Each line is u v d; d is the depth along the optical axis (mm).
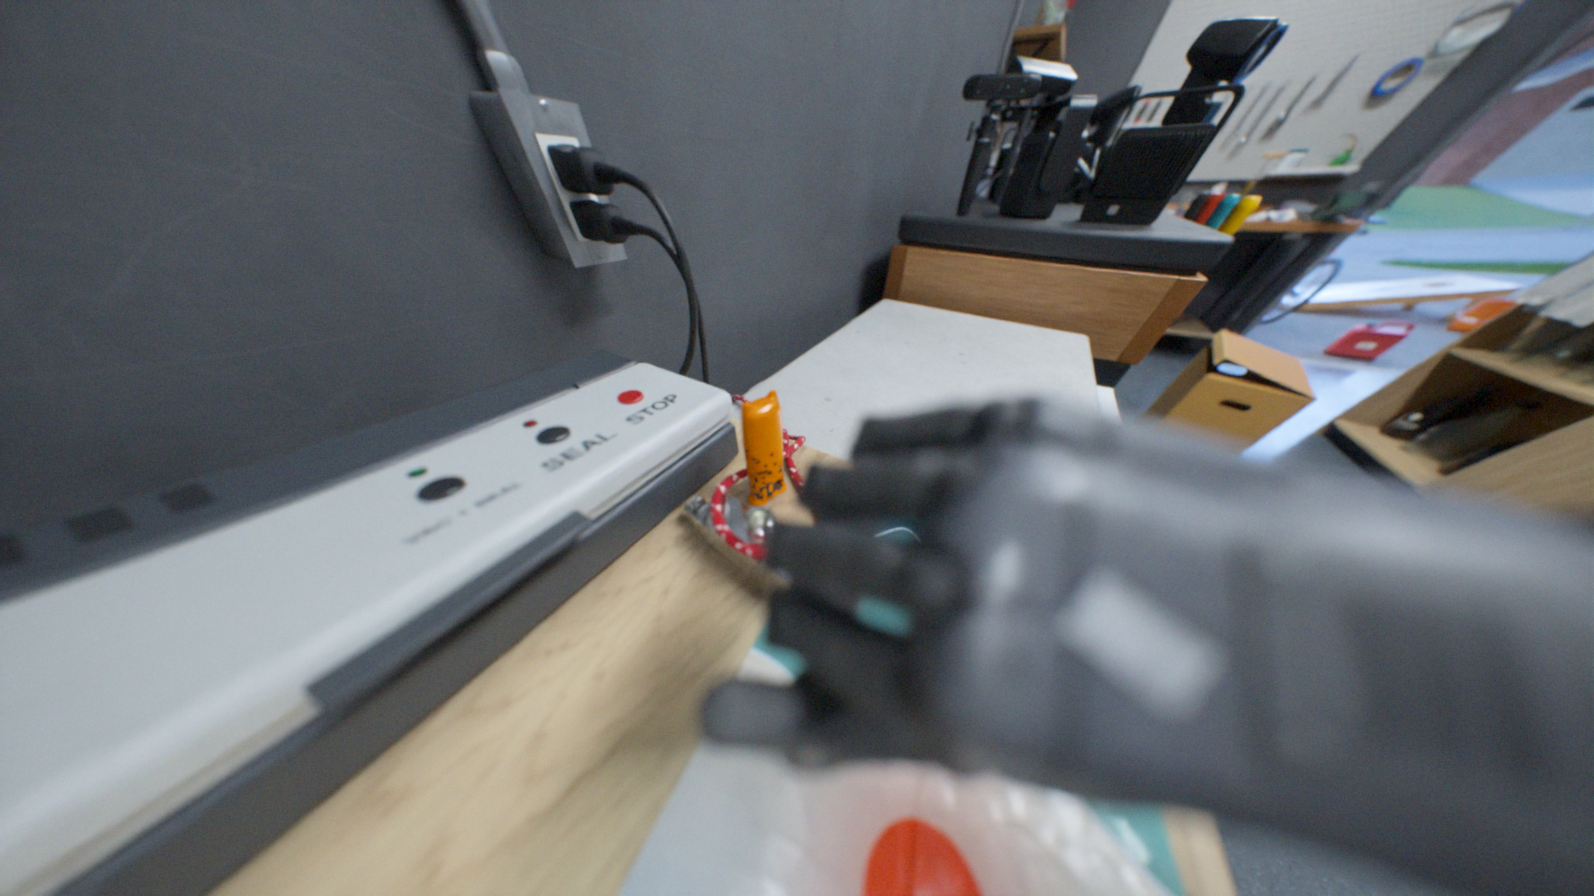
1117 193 767
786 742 74
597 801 153
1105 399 591
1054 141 751
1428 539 53
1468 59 2032
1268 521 56
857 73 650
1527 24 1955
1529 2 1932
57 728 112
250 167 211
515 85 264
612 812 151
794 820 150
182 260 205
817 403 509
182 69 193
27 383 191
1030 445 66
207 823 125
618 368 296
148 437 215
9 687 119
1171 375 2606
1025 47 1554
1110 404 578
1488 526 56
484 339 315
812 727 75
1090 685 50
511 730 170
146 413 212
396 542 158
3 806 101
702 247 482
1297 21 2117
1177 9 2236
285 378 241
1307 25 2113
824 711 78
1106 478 58
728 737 75
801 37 508
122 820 111
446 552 155
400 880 138
